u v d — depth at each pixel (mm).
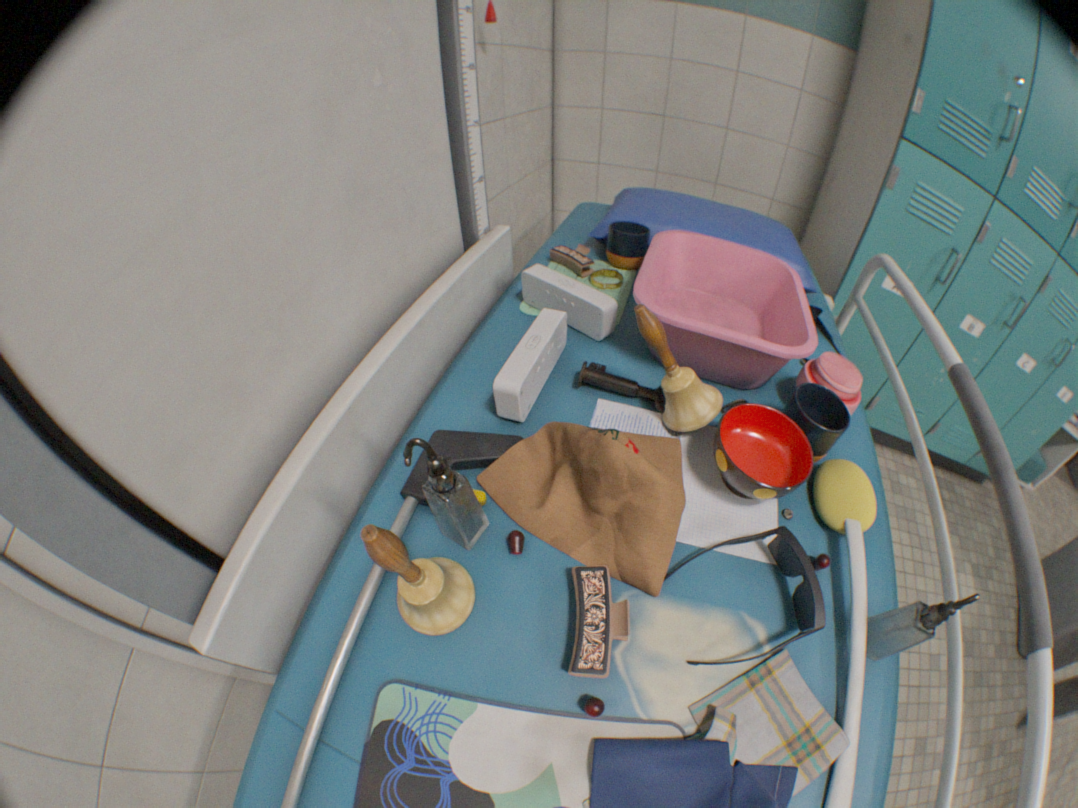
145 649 245
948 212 483
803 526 414
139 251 139
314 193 278
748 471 425
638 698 316
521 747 289
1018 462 857
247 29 101
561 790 267
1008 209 377
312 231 298
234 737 388
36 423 109
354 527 408
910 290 451
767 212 1042
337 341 393
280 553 319
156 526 259
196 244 185
